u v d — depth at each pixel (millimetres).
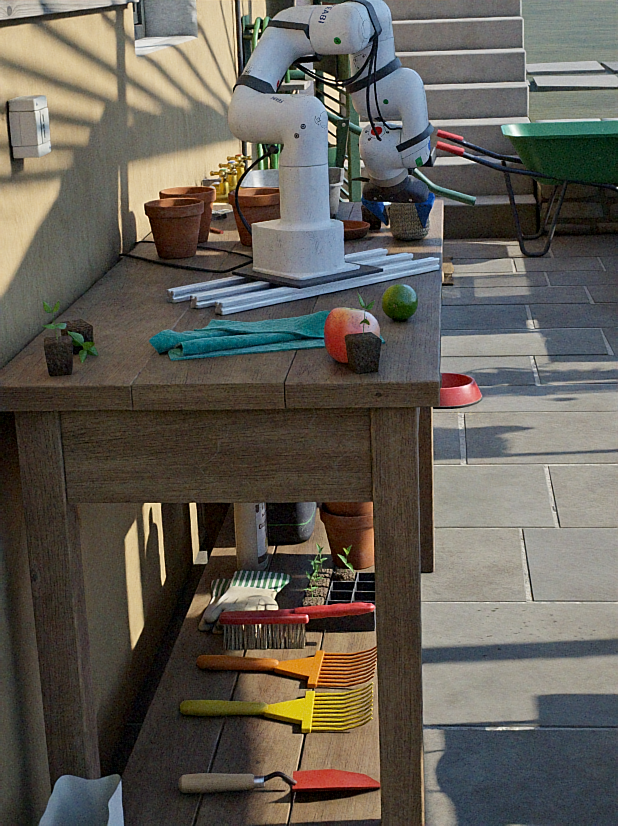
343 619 2779
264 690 2567
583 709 2817
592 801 2510
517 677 2952
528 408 4715
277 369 1964
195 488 1991
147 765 2339
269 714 2466
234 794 2247
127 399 1925
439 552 3590
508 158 7404
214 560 3141
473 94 8321
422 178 4145
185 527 3476
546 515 3803
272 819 2177
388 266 2499
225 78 4152
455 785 2573
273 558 3178
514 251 7248
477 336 5644
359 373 1927
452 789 2561
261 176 3253
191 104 3612
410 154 2603
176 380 1930
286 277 2409
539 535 3675
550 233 7062
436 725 2782
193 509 3587
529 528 3730
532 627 3170
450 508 3877
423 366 1951
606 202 7551
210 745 2392
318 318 2106
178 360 2029
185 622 2847
